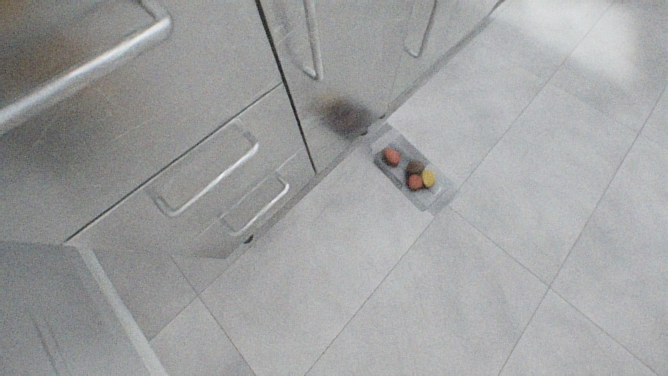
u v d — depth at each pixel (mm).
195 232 511
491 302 813
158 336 779
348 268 855
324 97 537
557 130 1070
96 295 781
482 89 1159
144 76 253
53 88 177
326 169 1002
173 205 410
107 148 273
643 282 834
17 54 182
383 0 465
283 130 504
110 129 262
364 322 792
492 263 860
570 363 747
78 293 738
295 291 828
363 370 743
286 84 427
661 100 1130
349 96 622
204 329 786
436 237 895
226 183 479
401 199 952
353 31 460
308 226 913
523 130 1071
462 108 1117
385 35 555
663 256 866
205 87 312
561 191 961
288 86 429
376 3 456
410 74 872
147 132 295
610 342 768
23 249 709
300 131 583
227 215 562
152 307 811
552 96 1142
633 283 833
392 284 835
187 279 844
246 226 579
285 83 427
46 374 536
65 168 255
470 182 978
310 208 939
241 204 577
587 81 1176
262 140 474
